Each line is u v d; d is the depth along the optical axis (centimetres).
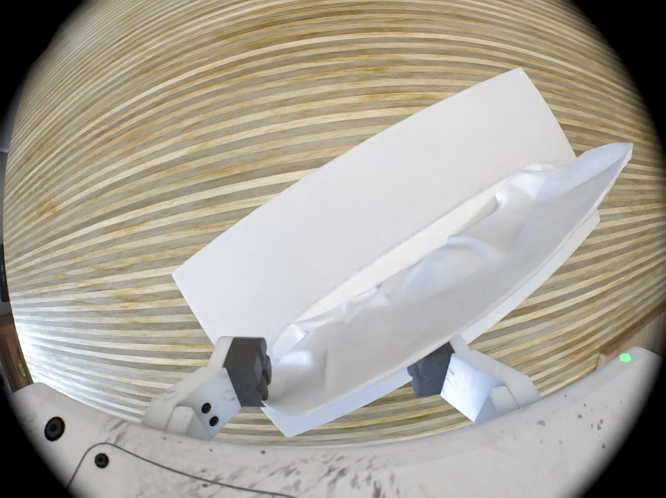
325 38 17.5
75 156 19.4
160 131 18.7
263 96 18.1
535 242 6.3
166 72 18.3
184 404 5.9
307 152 18.2
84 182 19.4
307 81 17.8
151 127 18.7
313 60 17.7
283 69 17.9
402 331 7.6
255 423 19.7
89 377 21.0
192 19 17.8
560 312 17.7
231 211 18.7
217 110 18.3
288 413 6.2
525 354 18.1
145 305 19.6
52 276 20.5
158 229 19.2
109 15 18.2
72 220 19.8
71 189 19.6
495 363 6.4
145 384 20.3
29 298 21.3
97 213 19.5
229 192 18.6
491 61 16.7
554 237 5.7
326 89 17.8
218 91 18.2
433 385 7.7
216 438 20.1
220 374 7.1
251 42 17.8
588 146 16.5
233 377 7.5
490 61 16.7
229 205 18.7
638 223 16.3
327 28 17.4
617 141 15.9
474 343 18.3
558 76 16.1
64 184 19.7
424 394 7.9
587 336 17.6
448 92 17.3
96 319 20.2
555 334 17.9
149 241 19.3
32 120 19.8
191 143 18.6
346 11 17.2
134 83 18.6
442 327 6.1
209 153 18.6
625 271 16.8
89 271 19.9
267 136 18.3
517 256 6.7
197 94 18.3
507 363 18.3
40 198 20.1
